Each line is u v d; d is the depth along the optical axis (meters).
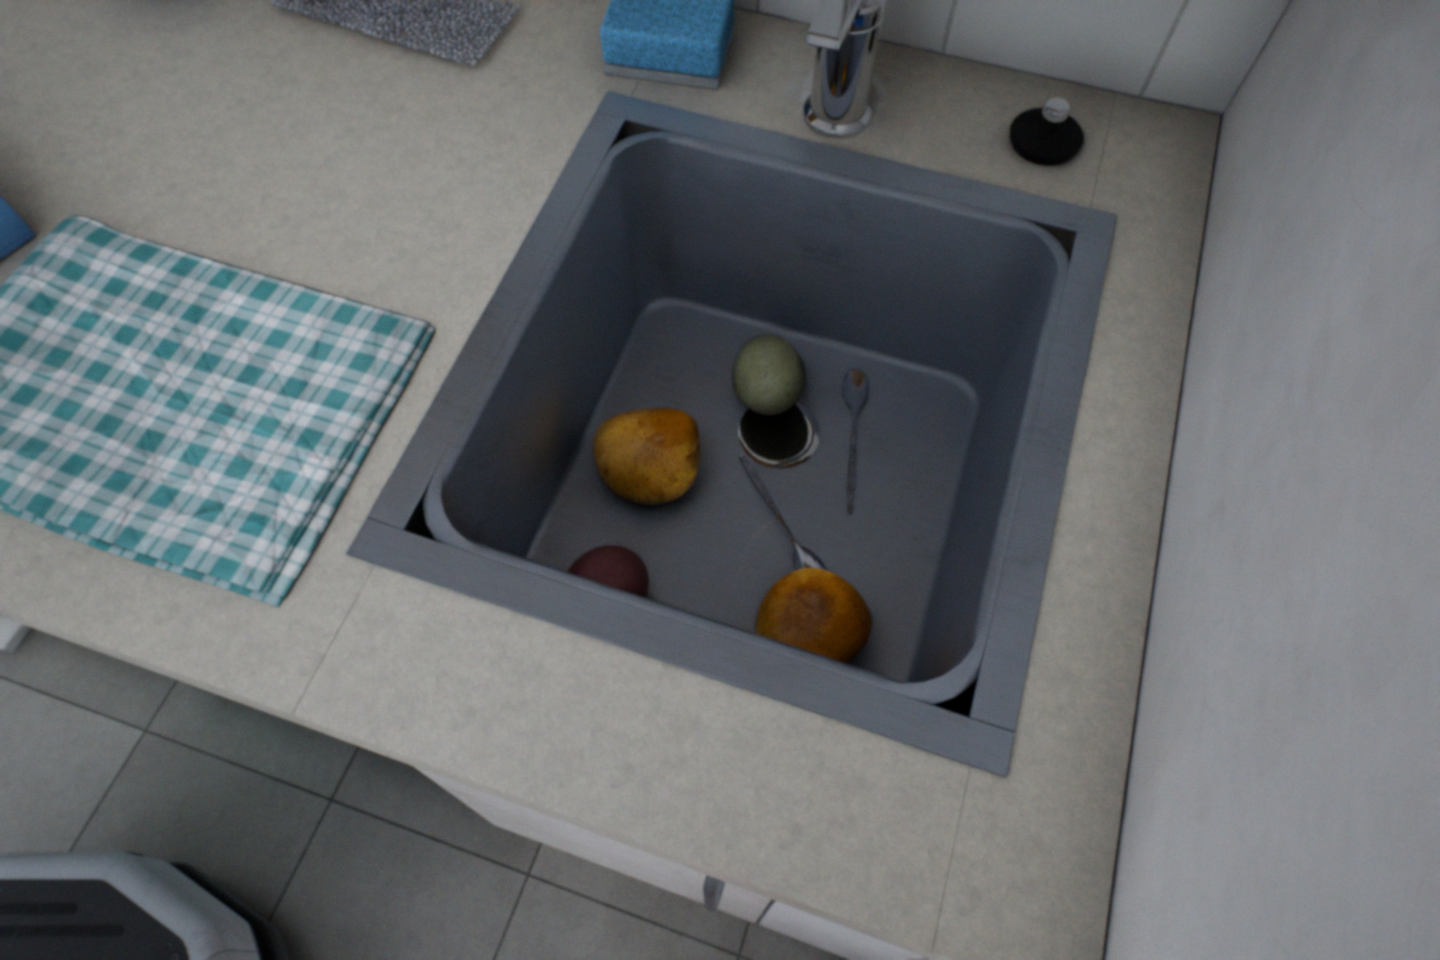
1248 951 0.335
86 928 1.051
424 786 1.357
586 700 0.512
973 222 0.673
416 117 0.714
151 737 1.390
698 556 0.741
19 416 0.587
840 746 0.500
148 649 0.525
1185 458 0.559
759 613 0.674
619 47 0.710
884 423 0.796
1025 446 0.581
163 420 0.586
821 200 0.702
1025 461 0.576
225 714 1.405
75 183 0.683
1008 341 0.735
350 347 0.610
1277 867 0.333
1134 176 0.686
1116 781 0.492
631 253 0.780
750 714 0.508
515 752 0.499
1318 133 0.509
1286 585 0.388
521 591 0.538
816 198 0.702
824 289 0.781
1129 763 0.501
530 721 0.506
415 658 0.522
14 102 0.720
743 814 0.485
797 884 0.470
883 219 0.698
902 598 0.724
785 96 0.725
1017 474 0.572
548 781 0.492
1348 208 0.441
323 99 0.723
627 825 0.482
